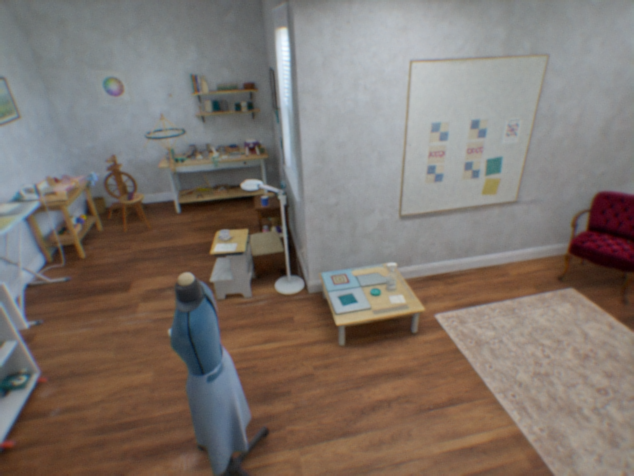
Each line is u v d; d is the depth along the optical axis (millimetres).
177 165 5167
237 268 3559
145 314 3549
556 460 2235
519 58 3078
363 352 3049
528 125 3382
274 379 2839
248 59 5306
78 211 5450
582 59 3216
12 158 4087
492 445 2336
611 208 3661
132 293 3847
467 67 3025
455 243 3863
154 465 2293
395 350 3056
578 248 3571
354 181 3308
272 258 3906
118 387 2815
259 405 2644
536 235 4042
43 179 4273
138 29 4878
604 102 3456
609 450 2274
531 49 3084
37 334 3350
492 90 3158
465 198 3608
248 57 5294
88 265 4349
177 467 2278
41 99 4837
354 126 3080
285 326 3347
